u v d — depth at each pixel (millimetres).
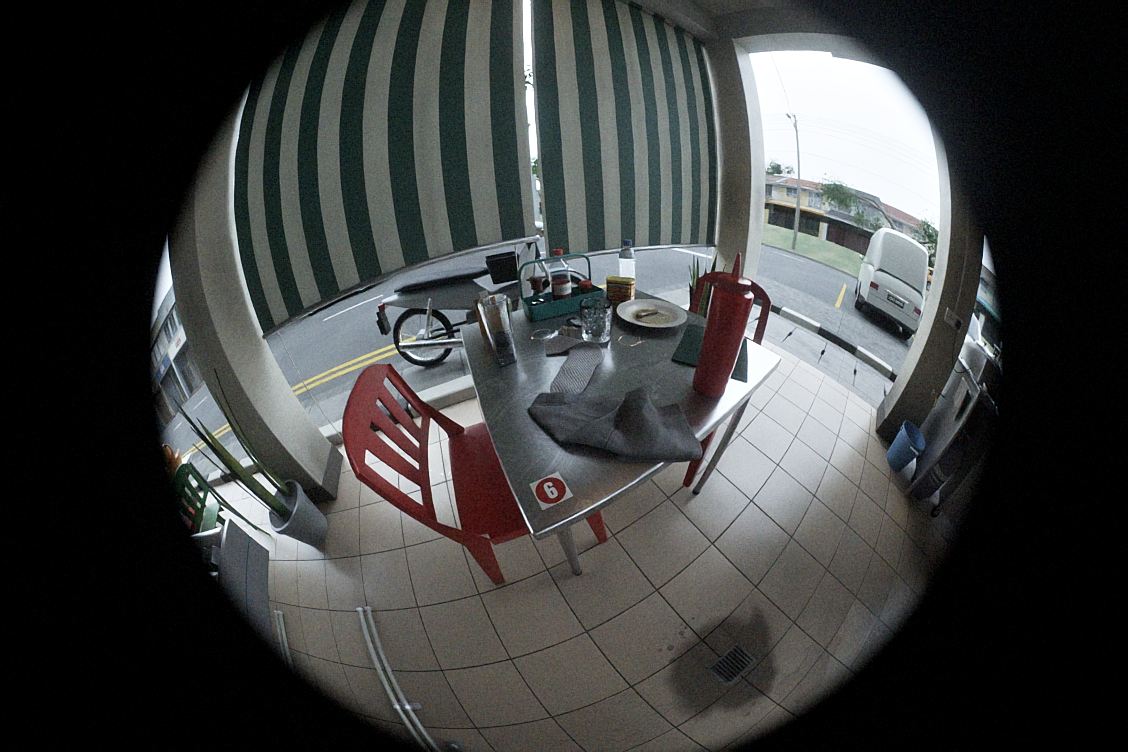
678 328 665
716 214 1694
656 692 210
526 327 721
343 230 646
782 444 1032
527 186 990
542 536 256
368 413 388
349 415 320
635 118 998
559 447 361
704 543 716
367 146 515
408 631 358
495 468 660
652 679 267
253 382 423
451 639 388
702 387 424
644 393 380
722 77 856
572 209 1162
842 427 976
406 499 357
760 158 1222
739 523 747
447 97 568
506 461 340
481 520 514
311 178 420
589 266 833
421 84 463
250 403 381
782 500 766
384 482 323
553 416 395
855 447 814
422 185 760
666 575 637
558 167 1010
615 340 625
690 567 643
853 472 694
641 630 459
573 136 945
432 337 1762
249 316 418
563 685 275
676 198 1433
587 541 802
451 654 328
